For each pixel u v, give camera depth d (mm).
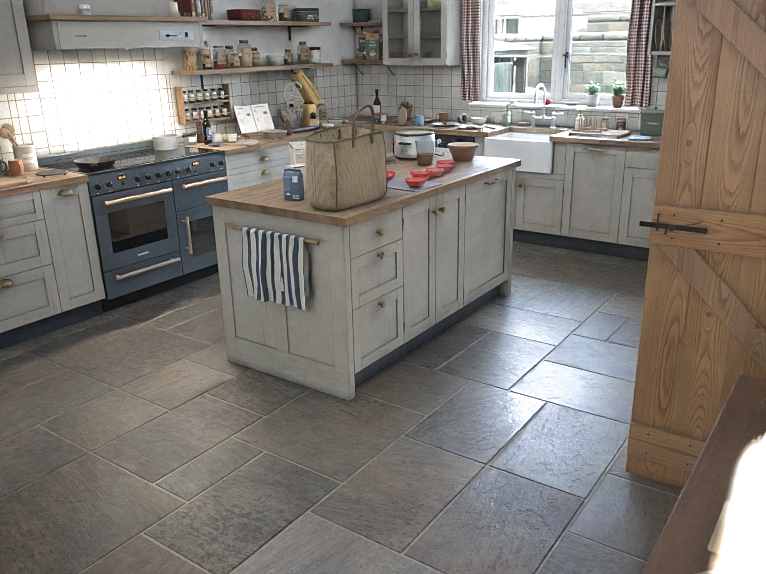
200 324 4341
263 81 6056
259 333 3631
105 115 4892
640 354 2612
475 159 4479
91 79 4761
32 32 4117
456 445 2999
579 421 3168
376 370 3643
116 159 4709
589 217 5500
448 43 6099
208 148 5159
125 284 4557
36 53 4428
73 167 4430
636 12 5361
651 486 2703
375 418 3225
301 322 3428
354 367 3368
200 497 2688
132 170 4465
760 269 2306
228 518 2566
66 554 2399
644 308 2554
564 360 3768
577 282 4959
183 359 3872
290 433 3116
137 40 4449
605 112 5776
